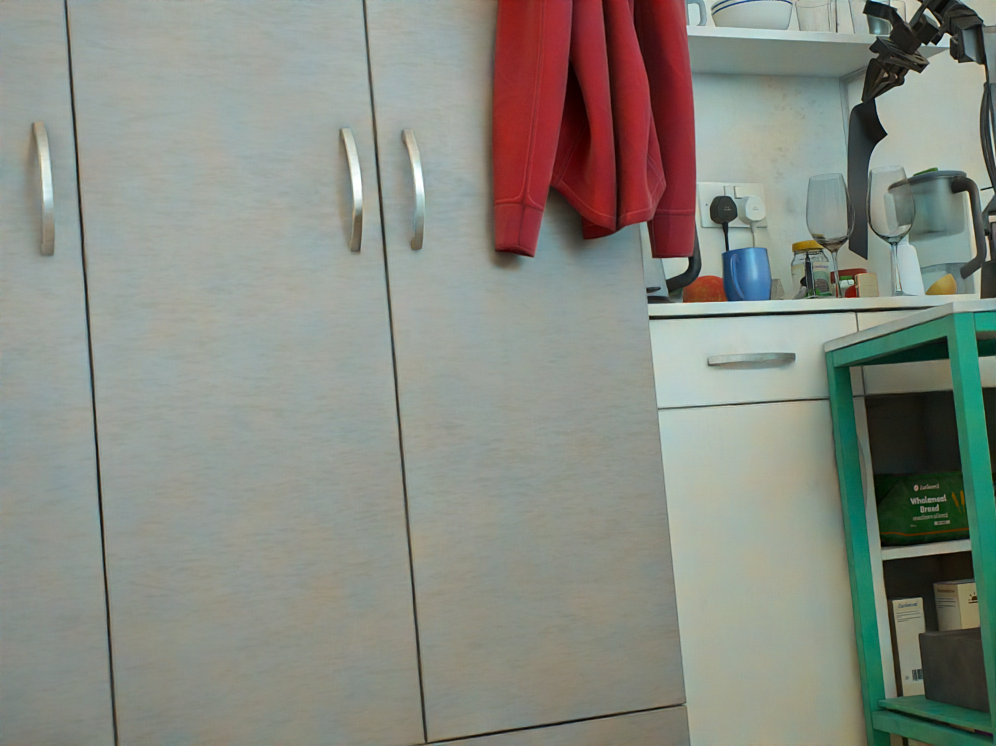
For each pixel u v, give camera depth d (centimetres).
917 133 335.2
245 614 206.3
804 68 318.3
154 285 206.3
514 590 222.0
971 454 219.9
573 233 232.1
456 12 228.4
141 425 203.6
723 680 254.6
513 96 223.2
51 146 203.0
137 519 202.1
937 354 267.8
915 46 289.9
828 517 266.2
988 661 219.0
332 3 220.8
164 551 203.0
